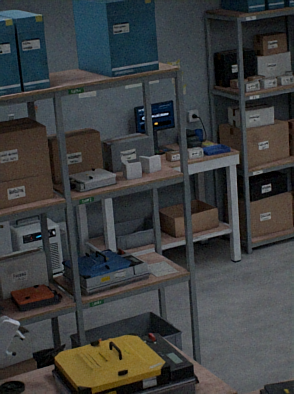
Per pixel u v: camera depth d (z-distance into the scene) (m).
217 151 7.685
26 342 5.626
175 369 4.194
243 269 7.810
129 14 5.386
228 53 8.006
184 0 7.883
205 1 7.974
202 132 8.109
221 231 7.857
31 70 5.195
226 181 8.460
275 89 7.872
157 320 6.309
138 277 5.832
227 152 7.720
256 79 8.030
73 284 5.594
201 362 6.342
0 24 5.059
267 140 8.037
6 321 4.432
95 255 5.976
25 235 7.314
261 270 7.762
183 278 5.925
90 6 5.463
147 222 7.897
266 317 6.921
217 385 4.315
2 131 5.315
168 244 7.661
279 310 7.017
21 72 5.183
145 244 7.672
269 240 8.189
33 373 4.554
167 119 7.895
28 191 5.395
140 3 5.404
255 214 8.152
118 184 5.628
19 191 5.368
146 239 7.666
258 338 6.613
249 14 7.605
